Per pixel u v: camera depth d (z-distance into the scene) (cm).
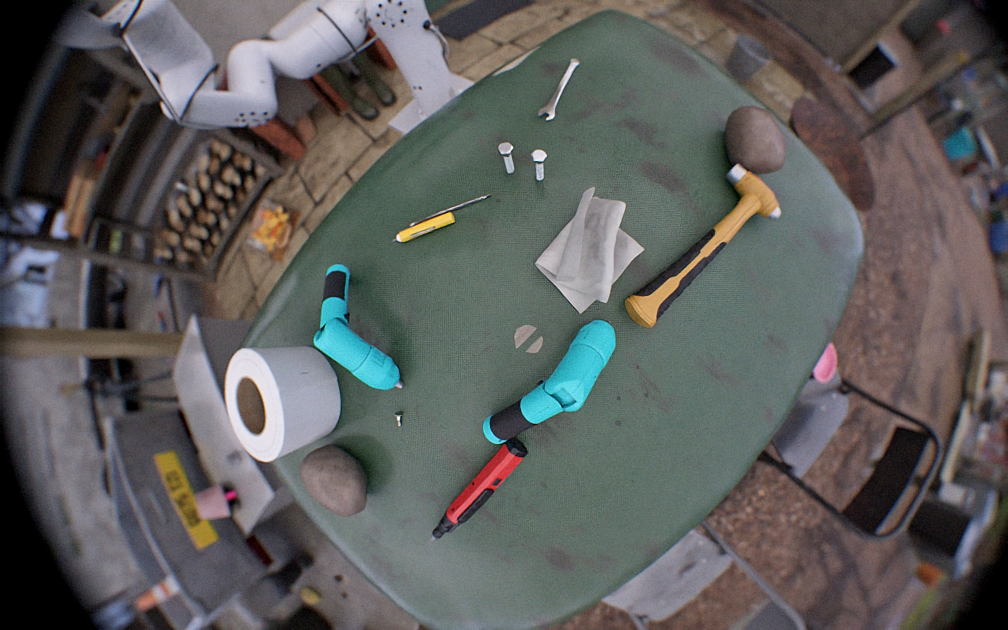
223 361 68.2
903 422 75.1
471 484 27.5
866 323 89.5
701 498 25.8
